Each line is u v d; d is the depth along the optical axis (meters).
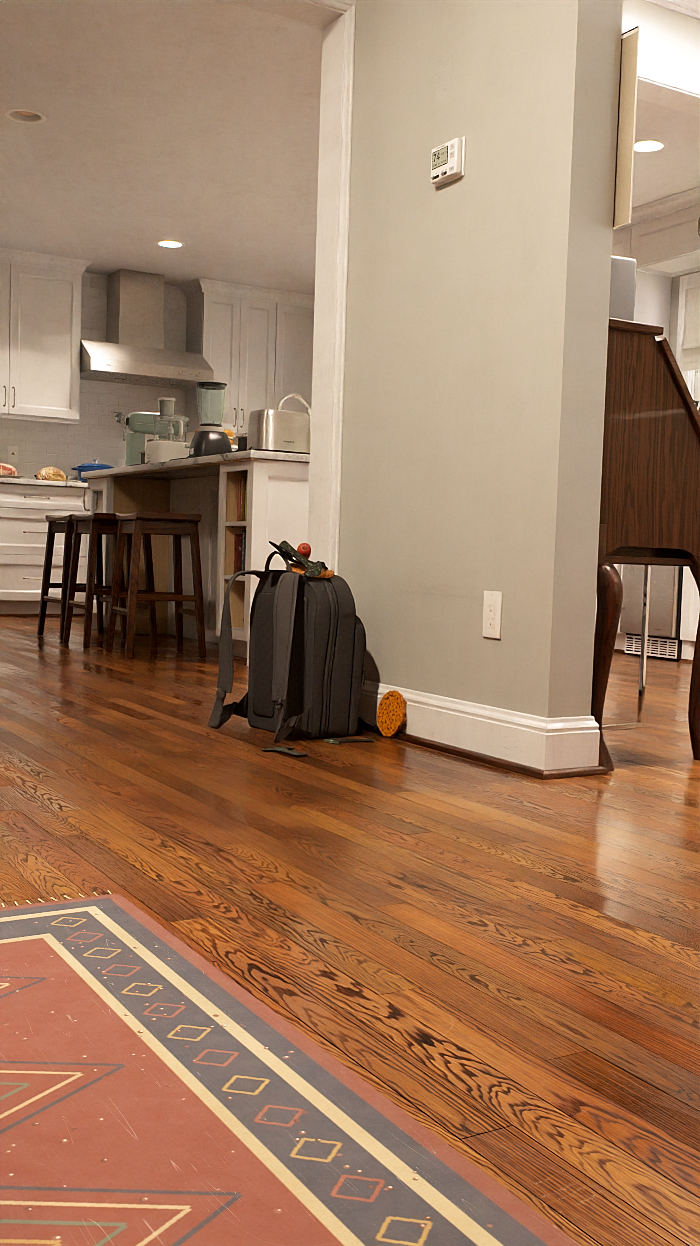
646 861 2.012
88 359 8.261
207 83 5.090
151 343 8.695
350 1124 1.043
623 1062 1.202
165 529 5.372
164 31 4.589
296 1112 1.062
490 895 1.780
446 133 3.086
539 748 2.757
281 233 7.463
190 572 6.641
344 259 3.517
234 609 5.449
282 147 5.869
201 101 5.297
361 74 3.447
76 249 8.034
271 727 3.309
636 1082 1.157
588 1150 1.021
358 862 1.946
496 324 2.911
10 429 8.503
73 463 8.750
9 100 5.359
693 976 1.459
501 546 2.900
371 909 1.691
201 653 5.441
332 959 1.479
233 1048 1.194
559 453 2.717
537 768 2.761
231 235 7.548
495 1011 1.327
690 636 6.007
